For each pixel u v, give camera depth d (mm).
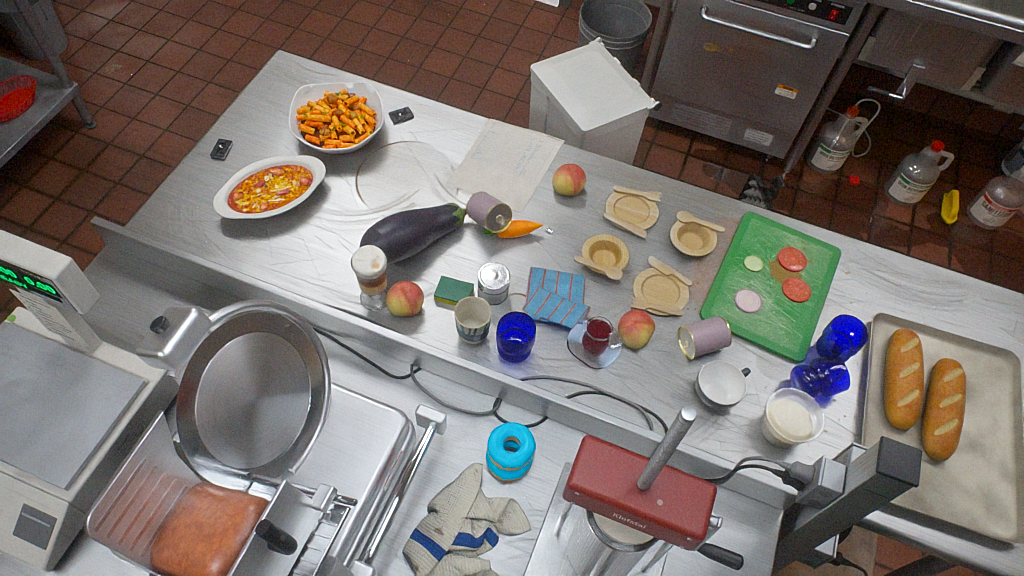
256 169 1854
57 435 1385
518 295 1745
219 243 1779
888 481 1177
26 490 1351
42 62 3333
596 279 1780
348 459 1383
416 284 1675
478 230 1840
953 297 1806
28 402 1417
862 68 3398
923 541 1487
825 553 1494
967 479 1558
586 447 1123
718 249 1847
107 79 3298
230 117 1998
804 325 1726
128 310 1670
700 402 1622
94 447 1378
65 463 1358
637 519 1090
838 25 2587
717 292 1762
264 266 1751
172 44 3439
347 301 1712
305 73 2102
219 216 1822
